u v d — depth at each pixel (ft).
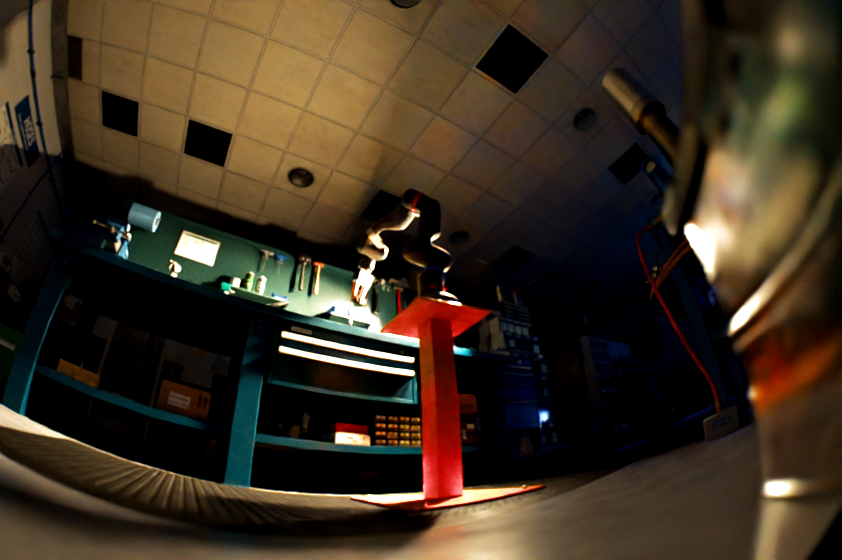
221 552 0.824
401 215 6.042
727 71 0.396
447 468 3.084
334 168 13.003
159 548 0.670
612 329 23.810
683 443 2.321
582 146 11.432
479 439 5.910
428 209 5.357
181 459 8.008
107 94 10.084
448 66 9.621
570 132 11.009
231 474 3.726
